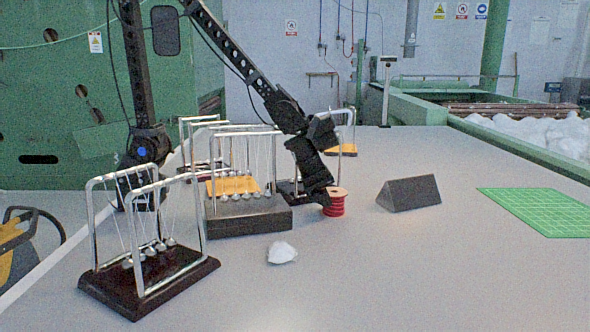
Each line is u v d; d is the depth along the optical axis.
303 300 0.568
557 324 0.520
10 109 3.212
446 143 1.602
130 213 0.508
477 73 5.968
